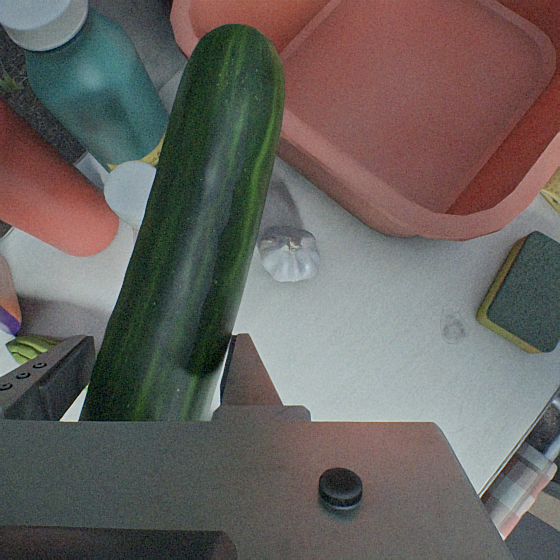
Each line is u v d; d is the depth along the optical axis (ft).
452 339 1.377
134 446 0.237
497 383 1.344
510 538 2.655
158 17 1.350
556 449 1.384
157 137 1.141
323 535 0.181
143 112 1.033
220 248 0.412
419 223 0.968
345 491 0.197
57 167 1.112
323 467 0.220
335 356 1.386
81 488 0.207
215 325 0.420
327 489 0.198
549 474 1.353
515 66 1.536
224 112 0.410
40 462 0.224
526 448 1.409
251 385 0.364
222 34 0.430
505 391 1.338
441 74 1.544
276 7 1.416
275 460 0.225
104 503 0.199
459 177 1.466
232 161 0.411
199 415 0.430
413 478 0.212
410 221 0.972
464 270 1.417
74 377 0.434
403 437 0.242
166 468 0.221
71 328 1.451
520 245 1.352
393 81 1.548
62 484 0.210
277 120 0.446
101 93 0.898
